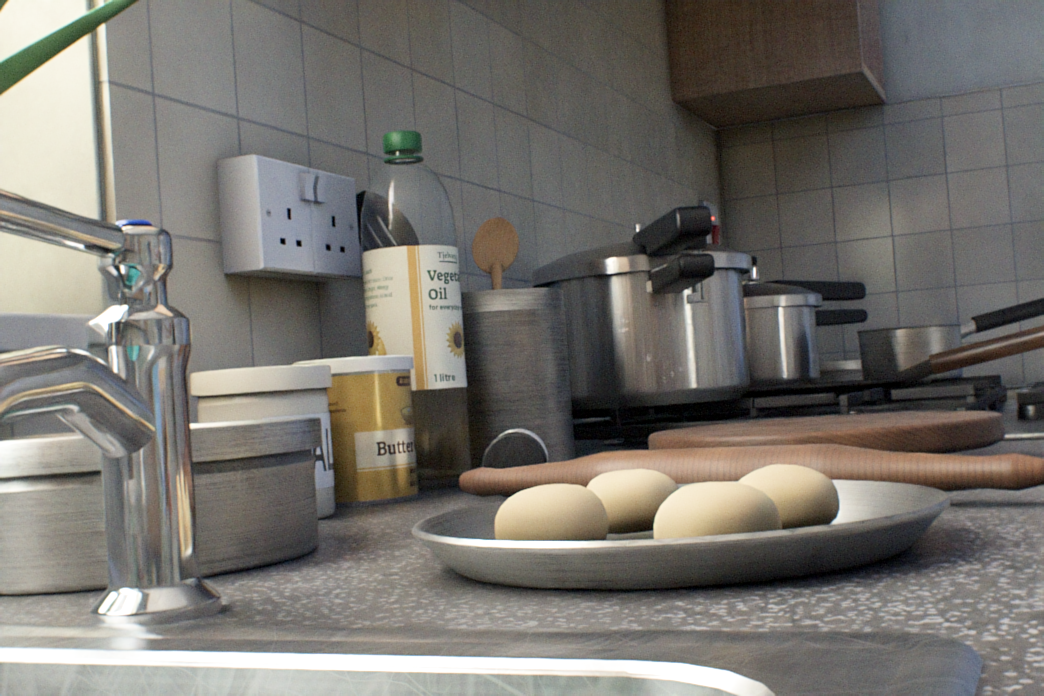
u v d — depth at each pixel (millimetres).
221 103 981
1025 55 2215
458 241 1349
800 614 393
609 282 1322
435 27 1337
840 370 2106
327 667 366
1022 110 2209
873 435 806
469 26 1417
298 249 1000
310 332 1072
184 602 462
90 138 861
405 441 923
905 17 2293
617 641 357
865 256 2311
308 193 1011
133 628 428
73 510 556
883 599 408
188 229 932
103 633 428
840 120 2329
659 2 2130
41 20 878
